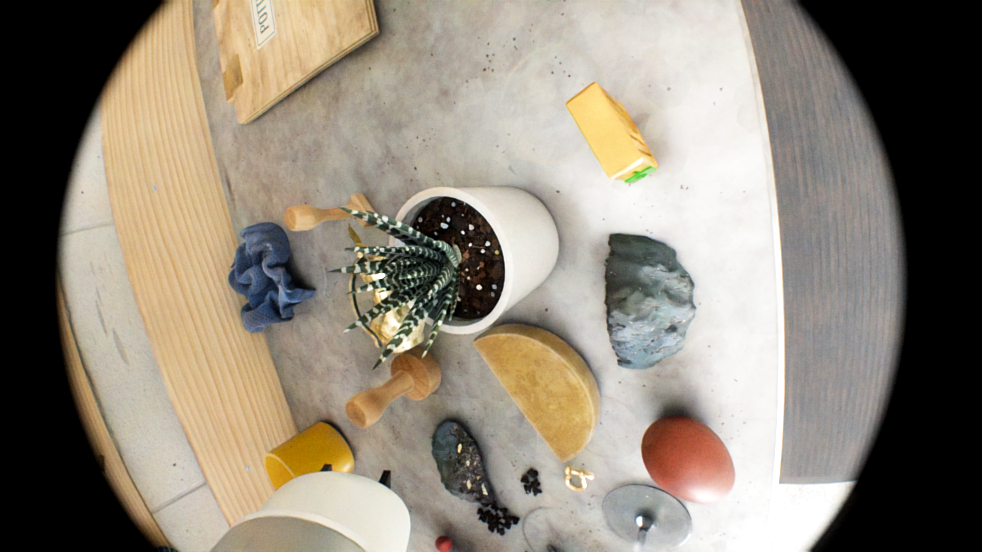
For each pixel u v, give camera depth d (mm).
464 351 384
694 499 243
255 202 510
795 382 972
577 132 274
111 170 415
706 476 234
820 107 788
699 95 228
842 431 922
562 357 298
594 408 299
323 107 397
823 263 873
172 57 480
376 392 353
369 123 370
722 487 237
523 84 284
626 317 245
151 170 462
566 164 284
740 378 259
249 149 488
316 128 411
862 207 792
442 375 409
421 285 230
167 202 480
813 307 909
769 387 249
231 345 544
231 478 516
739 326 251
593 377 310
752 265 238
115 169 419
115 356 425
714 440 246
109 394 411
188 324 494
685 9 217
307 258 478
